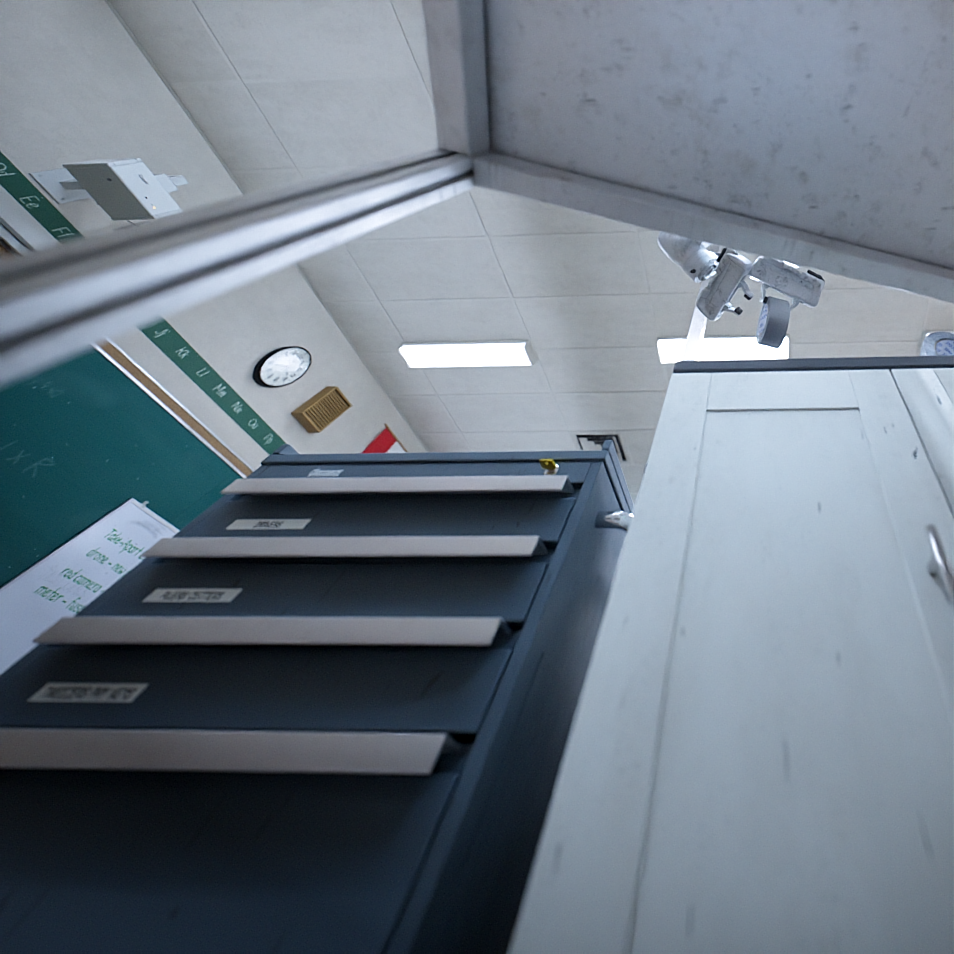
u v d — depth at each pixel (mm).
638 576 351
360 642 382
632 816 238
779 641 309
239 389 2548
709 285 893
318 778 322
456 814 305
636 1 364
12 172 1797
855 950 200
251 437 2598
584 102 409
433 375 3406
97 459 1995
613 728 270
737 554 366
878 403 518
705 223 433
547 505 520
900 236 479
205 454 2378
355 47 2164
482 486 523
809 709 276
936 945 201
